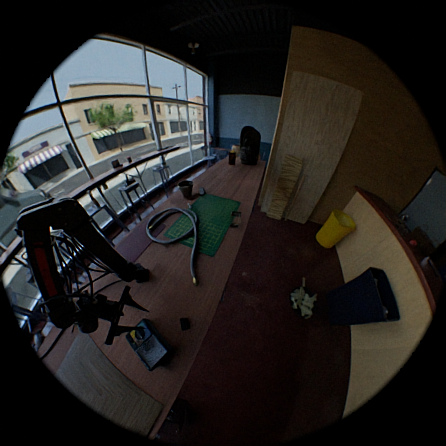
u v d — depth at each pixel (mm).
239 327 1010
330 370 542
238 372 684
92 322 164
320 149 1287
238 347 863
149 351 209
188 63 1663
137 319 285
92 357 149
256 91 2658
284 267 1521
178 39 1002
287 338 891
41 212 75
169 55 1183
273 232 1996
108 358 169
